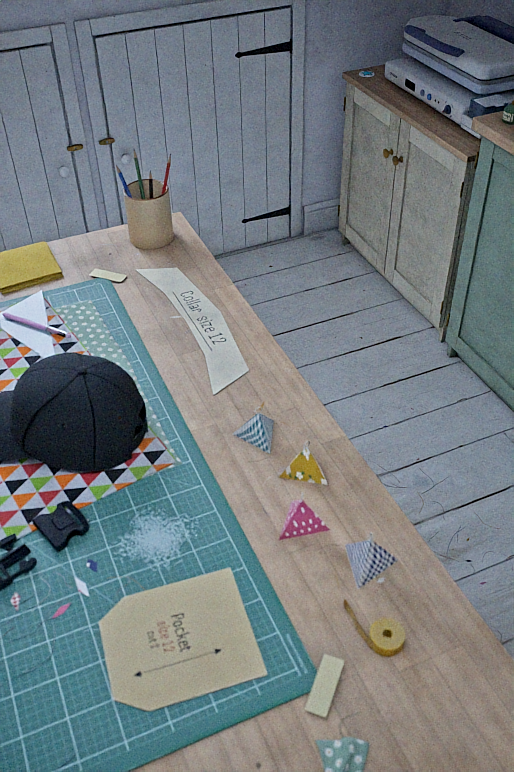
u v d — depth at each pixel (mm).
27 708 842
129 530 1020
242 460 1113
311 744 809
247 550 991
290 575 966
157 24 2561
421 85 2531
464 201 2395
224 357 1286
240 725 826
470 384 2600
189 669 870
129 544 1003
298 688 852
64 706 843
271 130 2973
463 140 2353
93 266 1506
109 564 980
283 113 2949
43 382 1062
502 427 2444
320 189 3254
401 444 2399
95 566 977
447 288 2607
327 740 811
